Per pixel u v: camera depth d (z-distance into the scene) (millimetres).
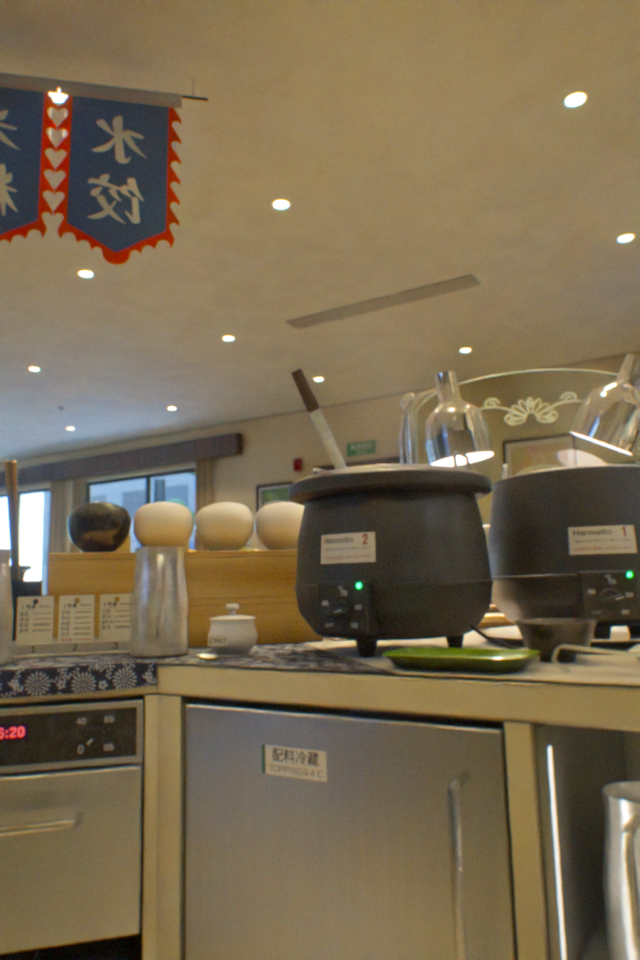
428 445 1914
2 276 3907
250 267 4233
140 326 5140
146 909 1088
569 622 1051
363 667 997
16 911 1035
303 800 983
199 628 1397
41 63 2338
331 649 1280
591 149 3153
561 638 962
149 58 2328
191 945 1053
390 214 3665
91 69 2371
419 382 6775
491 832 847
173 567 1235
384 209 3614
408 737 914
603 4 2157
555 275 4457
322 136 2758
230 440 8060
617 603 1126
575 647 881
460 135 3029
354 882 930
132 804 1094
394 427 7123
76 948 1285
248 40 2262
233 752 1053
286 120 2657
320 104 2573
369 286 4549
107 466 9059
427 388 6982
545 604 1206
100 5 2112
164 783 1110
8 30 2197
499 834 842
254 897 1006
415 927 882
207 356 5848
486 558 1174
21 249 3605
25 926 1035
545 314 5112
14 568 1457
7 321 4979
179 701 1112
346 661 1075
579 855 931
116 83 2439
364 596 1059
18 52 2288
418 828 894
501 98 2566
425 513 1103
